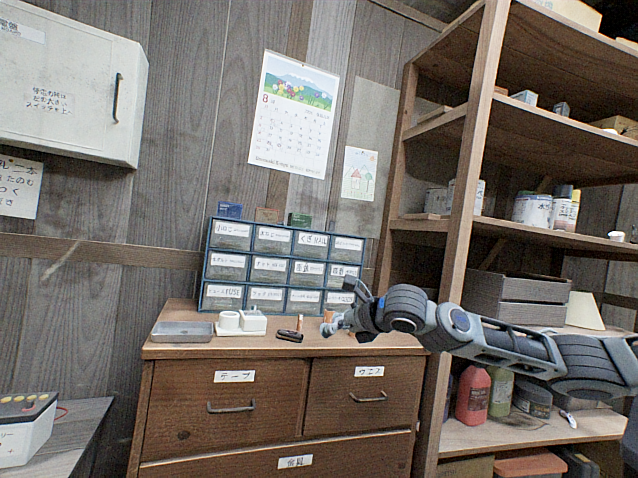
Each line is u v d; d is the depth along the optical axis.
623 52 1.025
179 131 0.974
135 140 0.881
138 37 0.919
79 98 0.786
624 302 1.691
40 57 0.758
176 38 0.953
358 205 1.206
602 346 0.519
